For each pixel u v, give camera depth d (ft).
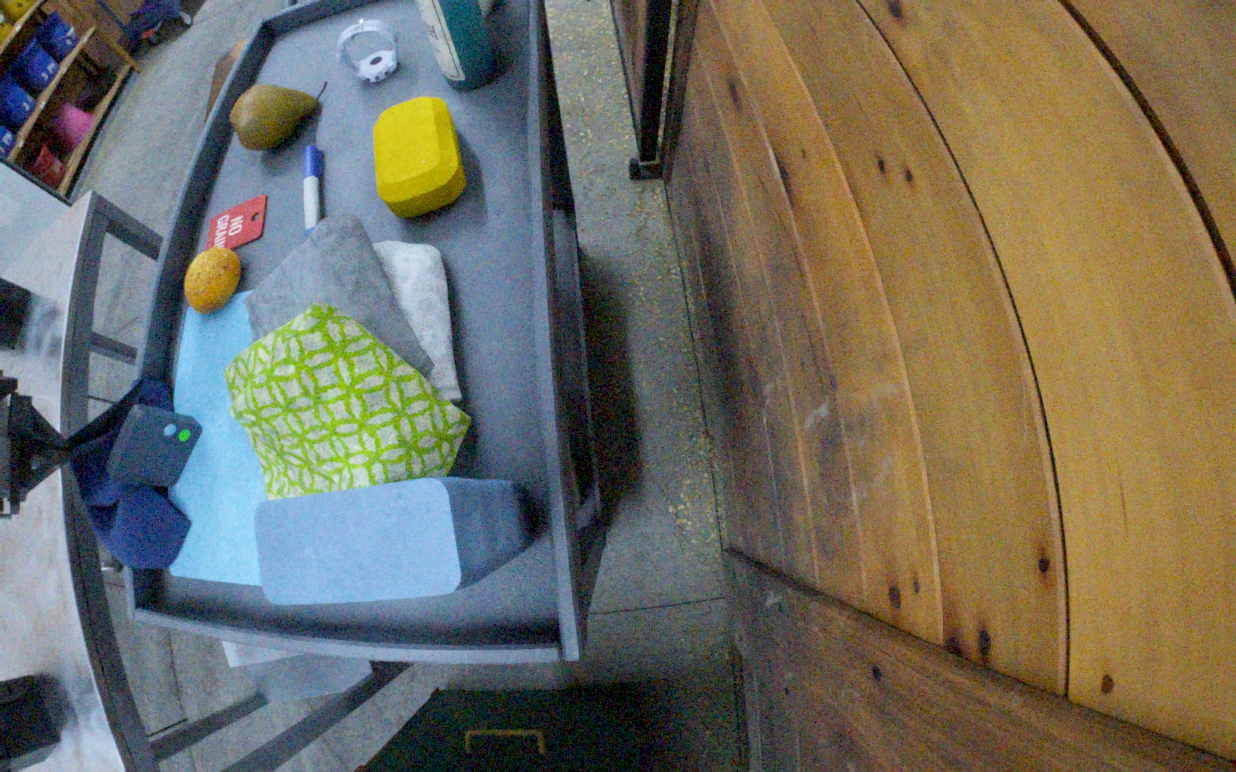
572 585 0.932
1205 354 0.332
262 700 2.485
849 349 1.461
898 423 1.203
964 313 0.884
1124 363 0.482
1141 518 0.440
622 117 4.612
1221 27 0.191
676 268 4.121
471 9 1.146
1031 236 0.653
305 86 1.503
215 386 1.155
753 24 1.719
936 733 0.838
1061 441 0.627
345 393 0.874
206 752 2.853
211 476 1.083
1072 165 0.520
